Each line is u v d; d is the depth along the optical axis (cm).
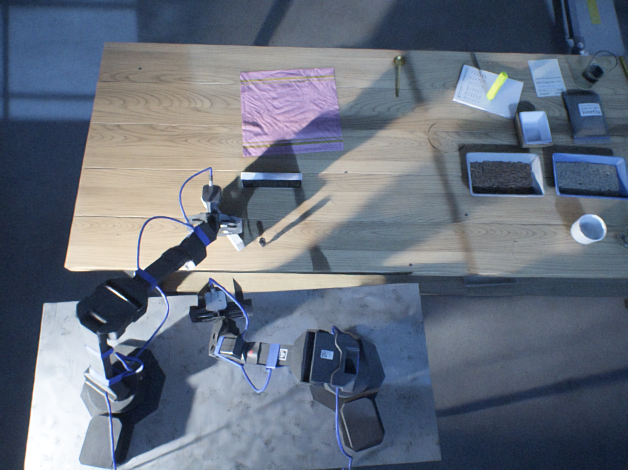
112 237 140.3
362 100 157.8
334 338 87.0
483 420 214.2
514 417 215.0
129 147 149.7
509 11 288.2
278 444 121.4
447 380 219.2
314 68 161.1
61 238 234.7
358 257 140.7
